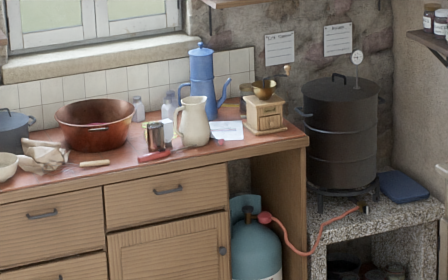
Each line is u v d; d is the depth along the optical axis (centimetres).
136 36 520.8
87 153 470.1
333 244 574.3
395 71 559.1
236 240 499.6
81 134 465.1
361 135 507.9
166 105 498.0
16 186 440.3
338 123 504.5
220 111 511.4
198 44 495.4
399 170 565.4
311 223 509.4
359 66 552.6
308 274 511.7
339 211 520.1
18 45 499.3
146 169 455.5
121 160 460.7
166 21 521.2
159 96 515.6
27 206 442.4
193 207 468.1
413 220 516.3
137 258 464.4
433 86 525.1
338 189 524.3
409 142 553.0
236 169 542.3
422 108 538.0
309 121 513.6
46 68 492.6
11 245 444.0
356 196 535.1
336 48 543.7
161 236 466.2
